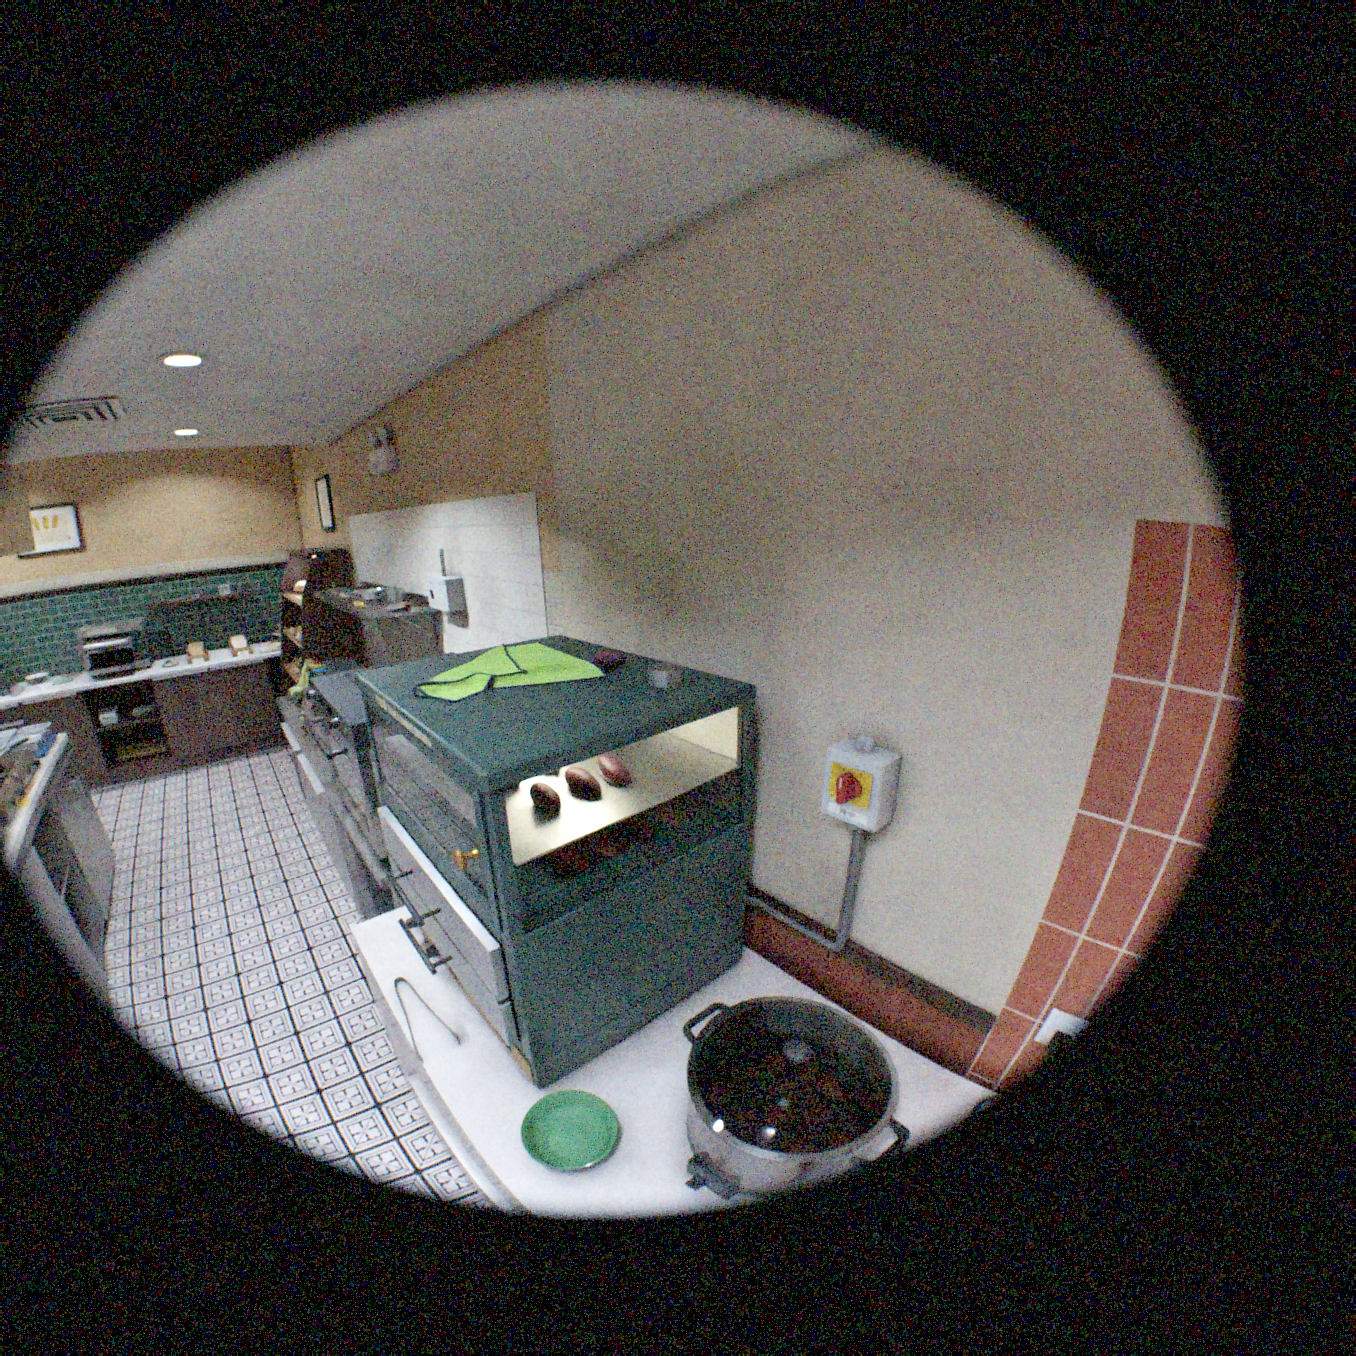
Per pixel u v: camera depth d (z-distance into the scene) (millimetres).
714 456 1024
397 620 2855
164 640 4172
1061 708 659
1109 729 616
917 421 727
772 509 951
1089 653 621
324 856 2904
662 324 1046
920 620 790
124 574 3925
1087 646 622
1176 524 516
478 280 1145
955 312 647
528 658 1195
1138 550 556
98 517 3736
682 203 852
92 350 1178
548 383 1386
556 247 1009
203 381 1677
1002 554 681
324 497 3657
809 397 847
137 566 3971
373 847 1593
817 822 1014
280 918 2396
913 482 753
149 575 4035
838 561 875
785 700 1017
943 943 846
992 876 766
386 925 1303
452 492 1988
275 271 982
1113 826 623
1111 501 568
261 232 814
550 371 1368
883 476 785
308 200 739
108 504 3760
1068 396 574
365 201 774
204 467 4115
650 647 1291
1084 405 563
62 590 3655
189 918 2358
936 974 863
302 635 3327
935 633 776
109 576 3863
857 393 784
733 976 1113
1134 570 564
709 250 916
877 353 744
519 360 1467
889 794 855
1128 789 605
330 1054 1687
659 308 1042
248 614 4533
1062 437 593
